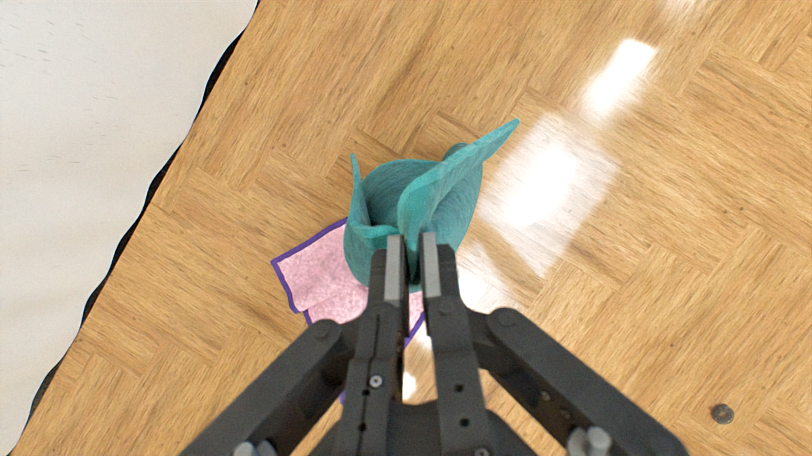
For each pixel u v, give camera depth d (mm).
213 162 588
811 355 541
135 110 475
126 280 615
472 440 98
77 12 362
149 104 491
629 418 103
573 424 114
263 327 603
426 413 111
